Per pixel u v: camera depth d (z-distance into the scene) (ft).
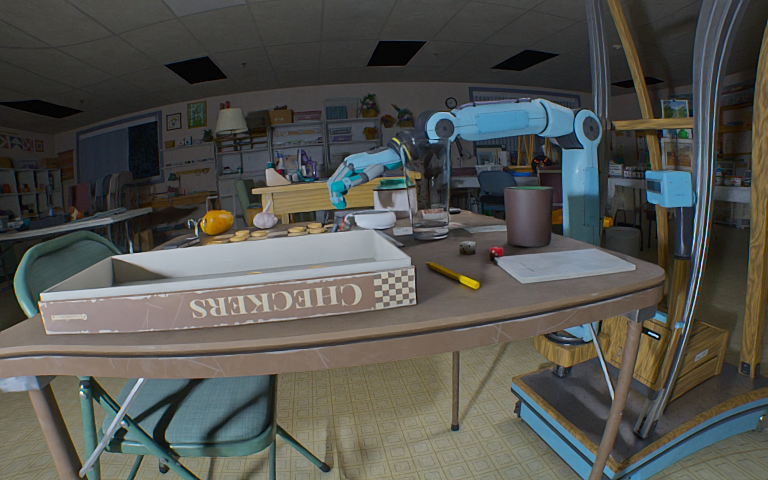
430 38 13.084
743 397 2.568
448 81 20.732
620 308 1.154
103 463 3.064
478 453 3.489
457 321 1.050
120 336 0.978
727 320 5.028
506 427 3.849
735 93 12.031
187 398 2.140
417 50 14.645
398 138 2.468
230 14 9.006
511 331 1.089
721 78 2.001
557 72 17.614
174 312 1.029
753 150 2.381
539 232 1.784
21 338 0.909
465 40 13.291
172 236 19.913
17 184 14.371
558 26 10.829
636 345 1.317
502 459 3.334
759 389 2.650
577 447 2.721
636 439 2.423
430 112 2.462
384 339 1.033
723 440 2.730
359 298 1.128
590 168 2.726
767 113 2.254
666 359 2.247
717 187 6.865
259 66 14.896
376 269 1.135
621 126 3.253
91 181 18.626
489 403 4.366
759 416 2.642
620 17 3.265
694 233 2.236
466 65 17.148
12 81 9.314
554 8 9.248
